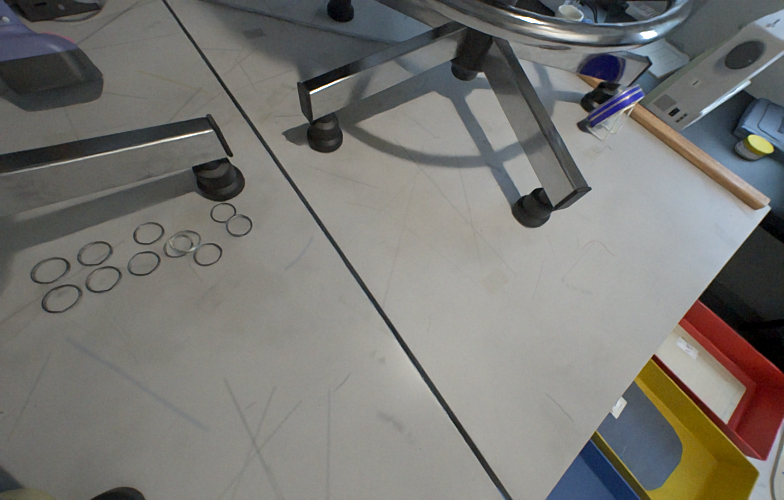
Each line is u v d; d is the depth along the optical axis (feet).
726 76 2.920
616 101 1.601
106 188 0.931
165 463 0.834
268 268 1.116
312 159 1.377
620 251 1.433
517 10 0.845
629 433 1.867
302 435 0.908
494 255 1.308
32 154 0.799
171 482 0.820
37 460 0.802
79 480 0.797
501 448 0.982
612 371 1.161
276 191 1.269
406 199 1.365
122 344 0.939
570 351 1.169
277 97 1.512
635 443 1.848
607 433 1.845
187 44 1.567
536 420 1.037
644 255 1.445
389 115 1.592
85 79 1.211
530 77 1.960
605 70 1.667
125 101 1.345
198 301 1.027
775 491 1.879
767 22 2.701
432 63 1.420
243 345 0.989
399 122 1.581
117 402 0.876
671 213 1.603
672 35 4.729
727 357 2.228
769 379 2.105
